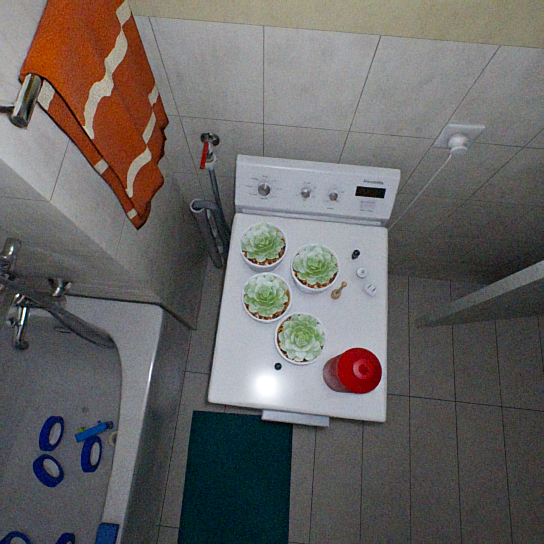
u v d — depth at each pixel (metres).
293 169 0.910
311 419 0.818
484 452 1.581
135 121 0.622
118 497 1.037
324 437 1.598
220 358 0.855
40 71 0.389
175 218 1.197
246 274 0.915
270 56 0.702
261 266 0.831
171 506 1.521
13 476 1.427
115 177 0.633
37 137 0.501
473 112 0.780
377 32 0.634
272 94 0.792
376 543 1.483
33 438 1.470
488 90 0.723
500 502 1.526
